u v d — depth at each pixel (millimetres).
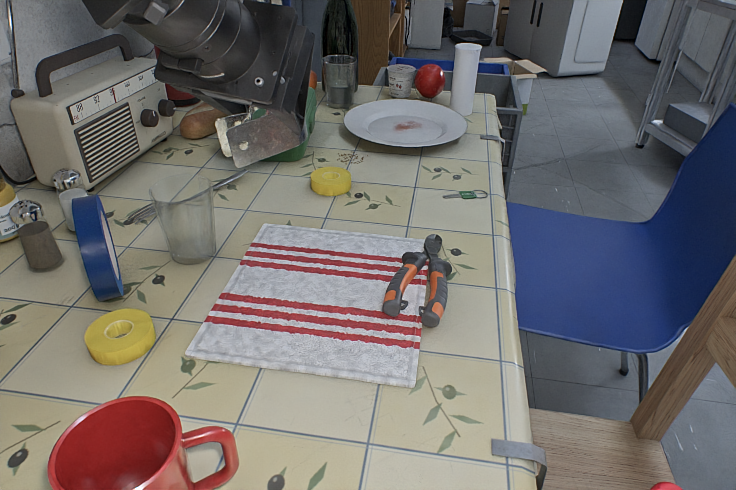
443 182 878
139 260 685
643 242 1219
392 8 3321
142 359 546
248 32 377
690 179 1137
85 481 385
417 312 606
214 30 345
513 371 542
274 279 651
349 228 757
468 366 546
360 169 911
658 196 2393
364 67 3134
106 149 826
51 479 334
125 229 744
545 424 831
